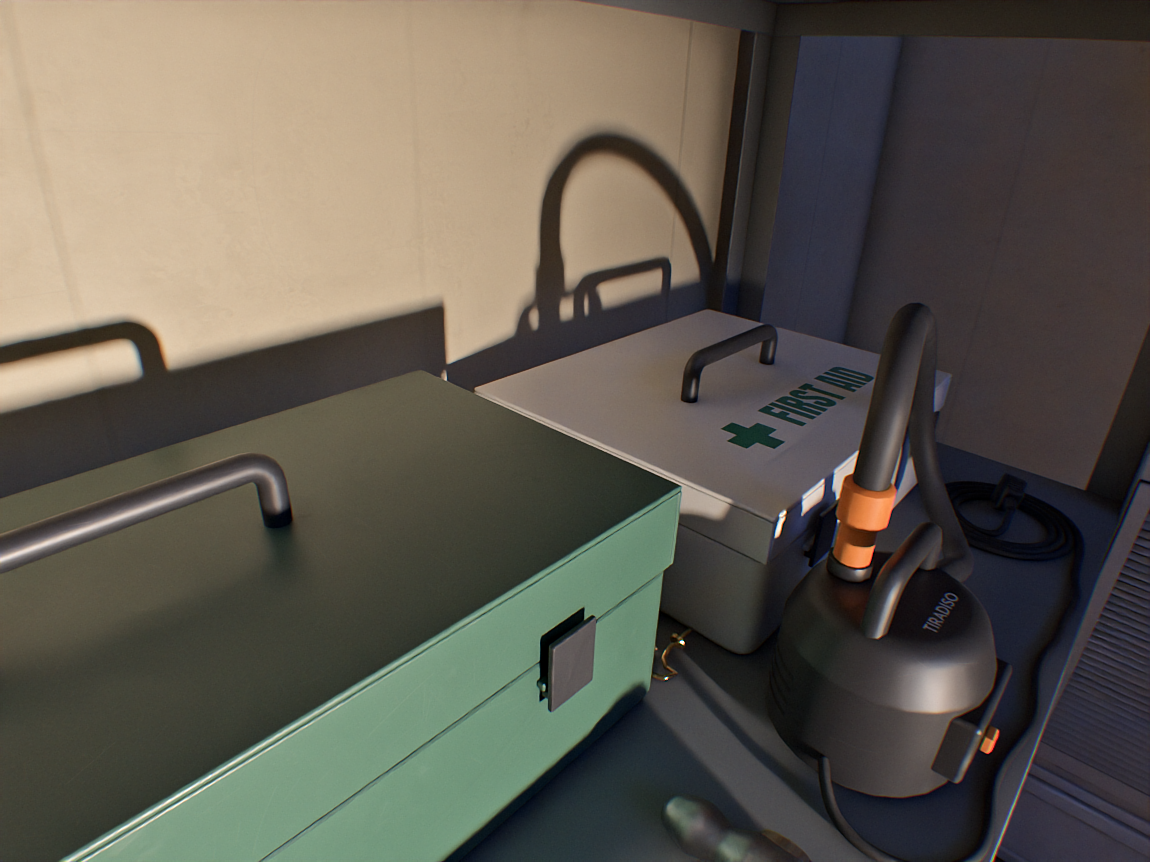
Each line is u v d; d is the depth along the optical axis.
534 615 0.266
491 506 0.300
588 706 0.324
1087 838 1.081
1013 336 0.963
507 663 0.263
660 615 0.434
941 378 0.542
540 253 0.563
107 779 0.174
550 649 0.270
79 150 0.316
